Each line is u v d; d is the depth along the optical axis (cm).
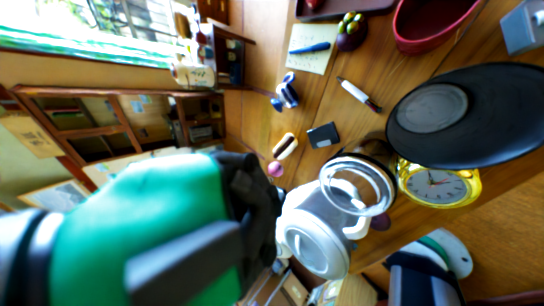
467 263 74.1
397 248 37.9
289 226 29.5
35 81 116.1
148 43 152.9
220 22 142.5
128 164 190.8
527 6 14.7
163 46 162.0
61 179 154.4
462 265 75.8
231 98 195.6
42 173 142.8
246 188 8.8
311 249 26.7
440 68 23.2
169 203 5.5
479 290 77.6
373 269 122.5
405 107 27.4
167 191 5.8
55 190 151.2
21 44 106.2
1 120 101.4
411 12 22.4
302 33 36.5
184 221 5.3
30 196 139.0
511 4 17.7
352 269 52.2
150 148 184.7
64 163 148.8
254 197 9.2
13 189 135.0
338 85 34.9
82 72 130.1
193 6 123.9
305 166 51.9
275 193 10.9
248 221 9.0
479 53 20.3
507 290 70.1
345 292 124.0
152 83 168.7
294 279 216.8
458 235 76.2
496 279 71.5
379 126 31.7
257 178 10.0
